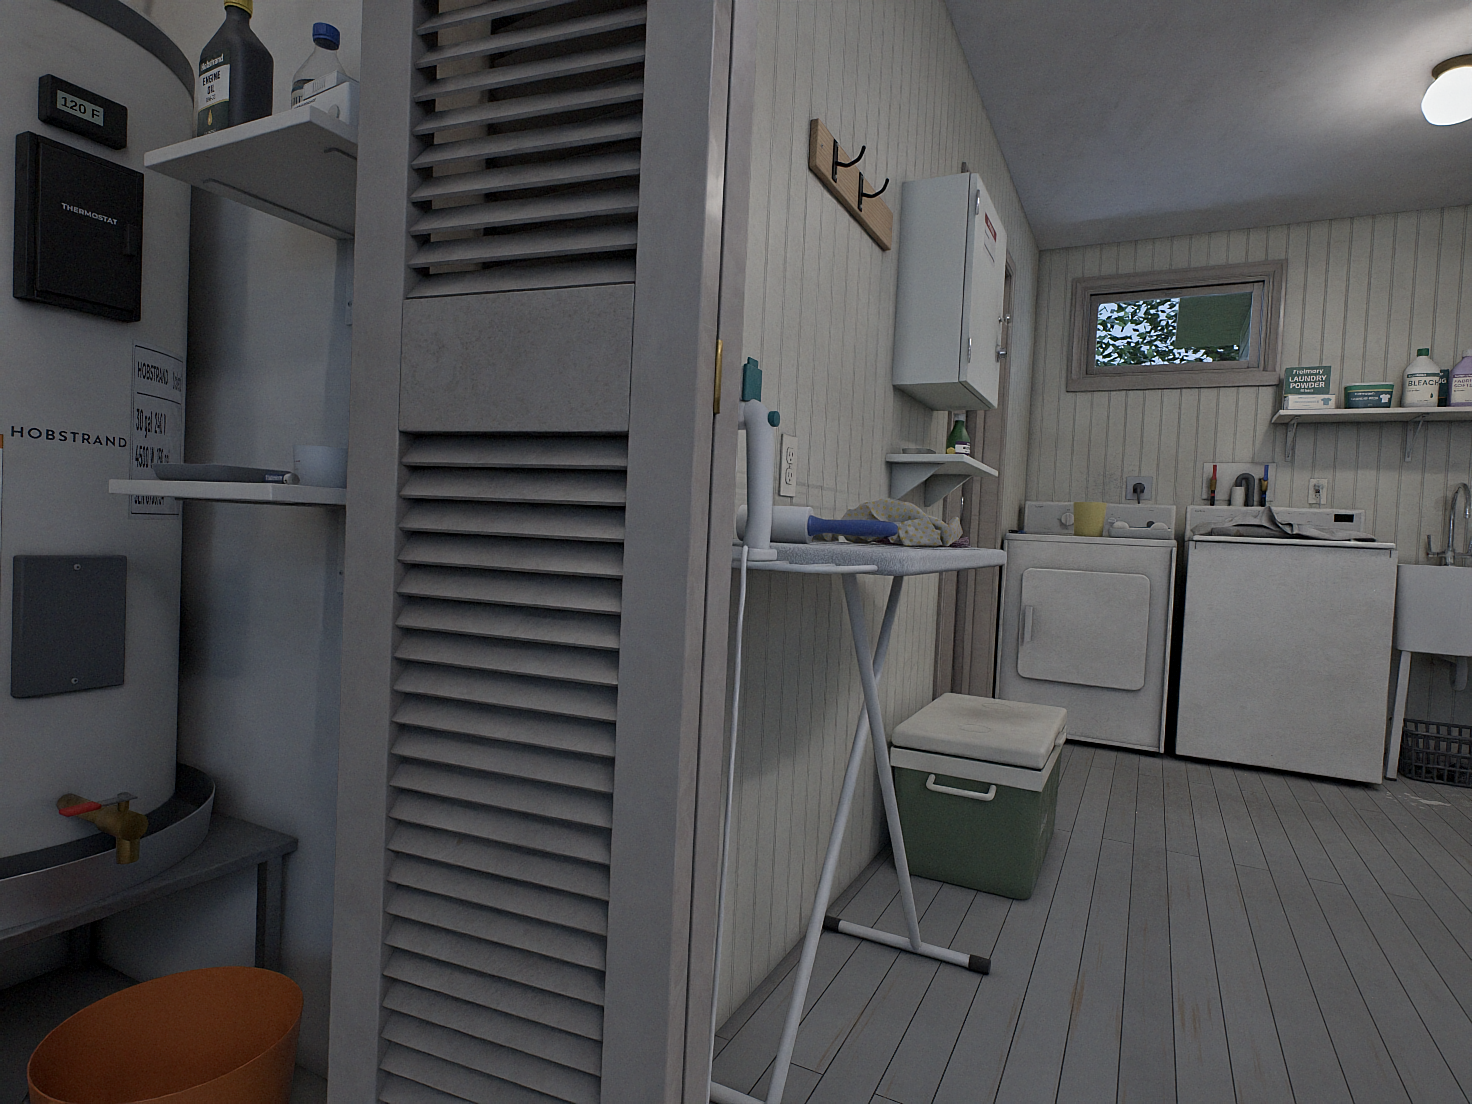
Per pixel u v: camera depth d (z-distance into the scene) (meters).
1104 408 4.234
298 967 1.289
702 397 0.652
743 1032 1.428
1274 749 3.237
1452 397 3.425
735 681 0.865
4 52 0.999
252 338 1.332
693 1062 0.705
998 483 3.634
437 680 0.753
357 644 0.770
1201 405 4.036
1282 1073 1.385
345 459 1.148
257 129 0.898
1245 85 2.743
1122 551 3.488
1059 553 3.602
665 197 0.650
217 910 1.385
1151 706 3.442
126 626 1.152
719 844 1.395
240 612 1.351
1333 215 3.753
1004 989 1.604
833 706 1.870
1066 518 4.081
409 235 0.750
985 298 2.201
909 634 2.431
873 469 2.034
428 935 0.761
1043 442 4.370
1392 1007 1.605
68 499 1.072
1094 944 1.802
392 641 0.758
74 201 1.039
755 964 1.559
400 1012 0.781
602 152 0.754
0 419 1.015
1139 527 3.736
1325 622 3.159
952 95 2.526
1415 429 3.659
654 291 0.654
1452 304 3.598
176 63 1.196
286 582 1.297
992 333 2.317
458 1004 0.753
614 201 0.679
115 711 1.142
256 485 0.855
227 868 1.186
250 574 1.338
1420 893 2.163
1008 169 3.434
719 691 0.706
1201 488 4.038
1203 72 2.680
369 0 0.755
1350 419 3.692
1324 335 3.808
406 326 0.745
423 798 0.767
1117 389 4.193
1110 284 4.206
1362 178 3.374
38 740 1.060
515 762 0.721
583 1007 0.705
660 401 0.653
